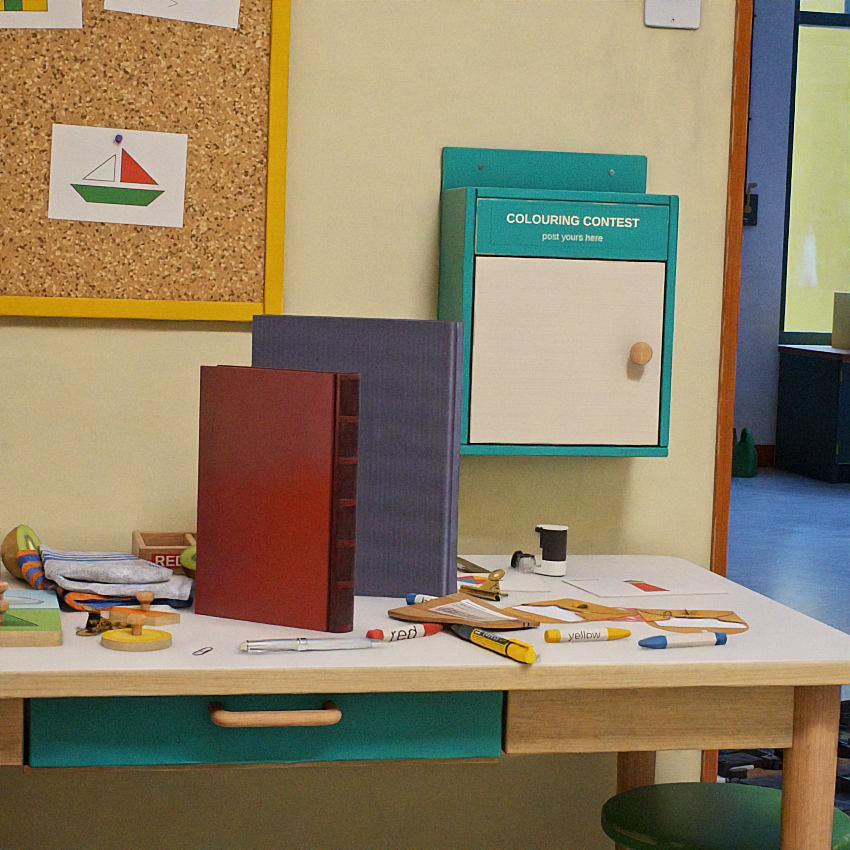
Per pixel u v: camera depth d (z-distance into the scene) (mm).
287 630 1813
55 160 2178
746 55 2344
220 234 2226
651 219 2210
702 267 2365
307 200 2256
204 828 2299
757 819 2061
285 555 1825
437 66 2273
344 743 1717
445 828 2363
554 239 2188
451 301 2226
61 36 2168
